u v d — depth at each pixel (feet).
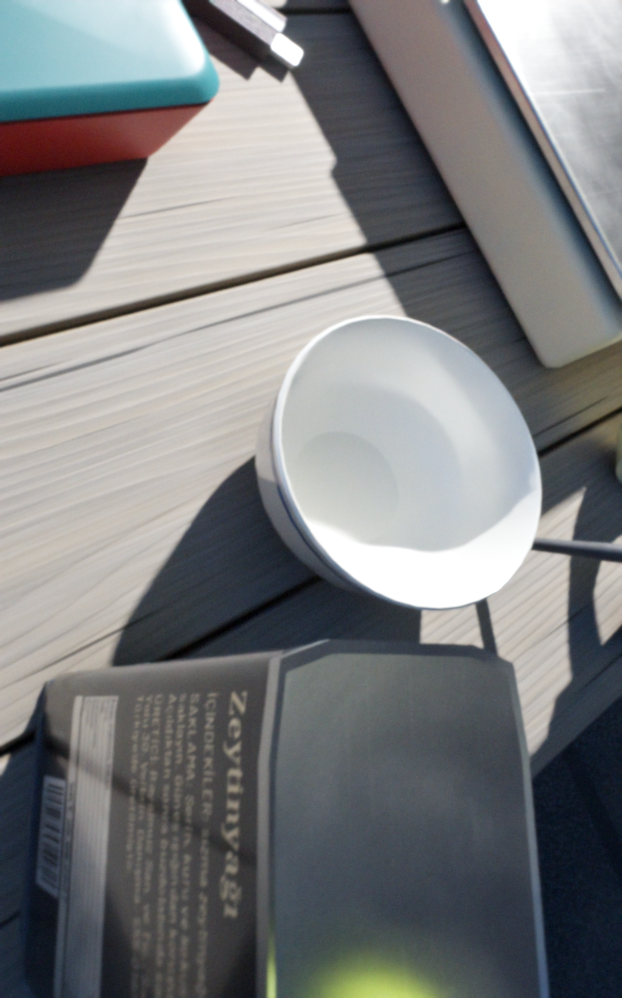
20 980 0.893
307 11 1.542
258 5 1.394
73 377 1.100
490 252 1.548
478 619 1.369
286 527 1.047
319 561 1.030
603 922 4.435
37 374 1.075
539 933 0.563
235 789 0.527
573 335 1.494
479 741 0.578
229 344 1.246
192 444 1.169
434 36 1.443
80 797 0.794
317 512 1.225
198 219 1.274
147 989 0.599
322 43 1.523
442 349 1.219
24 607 0.993
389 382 1.282
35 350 1.082
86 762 0.794
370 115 1.543
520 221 1.474
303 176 1.413
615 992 4.357
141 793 0.662
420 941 0.514
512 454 1.258
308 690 0.517
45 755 0.923
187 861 0.572
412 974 0.506
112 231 1.188
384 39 1.520
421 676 0.566
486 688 0.594
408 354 1.231
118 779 0.712
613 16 1.615
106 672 0.819
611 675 1.503
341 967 0.483
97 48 1.011
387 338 1.190
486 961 0.536
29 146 1.036
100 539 1.064
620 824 4.683
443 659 0.580
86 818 0.770
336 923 0.488
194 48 1.093
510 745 0.592
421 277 1.505
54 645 1.000
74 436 1.080
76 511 1.057
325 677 0.526
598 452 1.647
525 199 1.448
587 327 1.466
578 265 1.436
